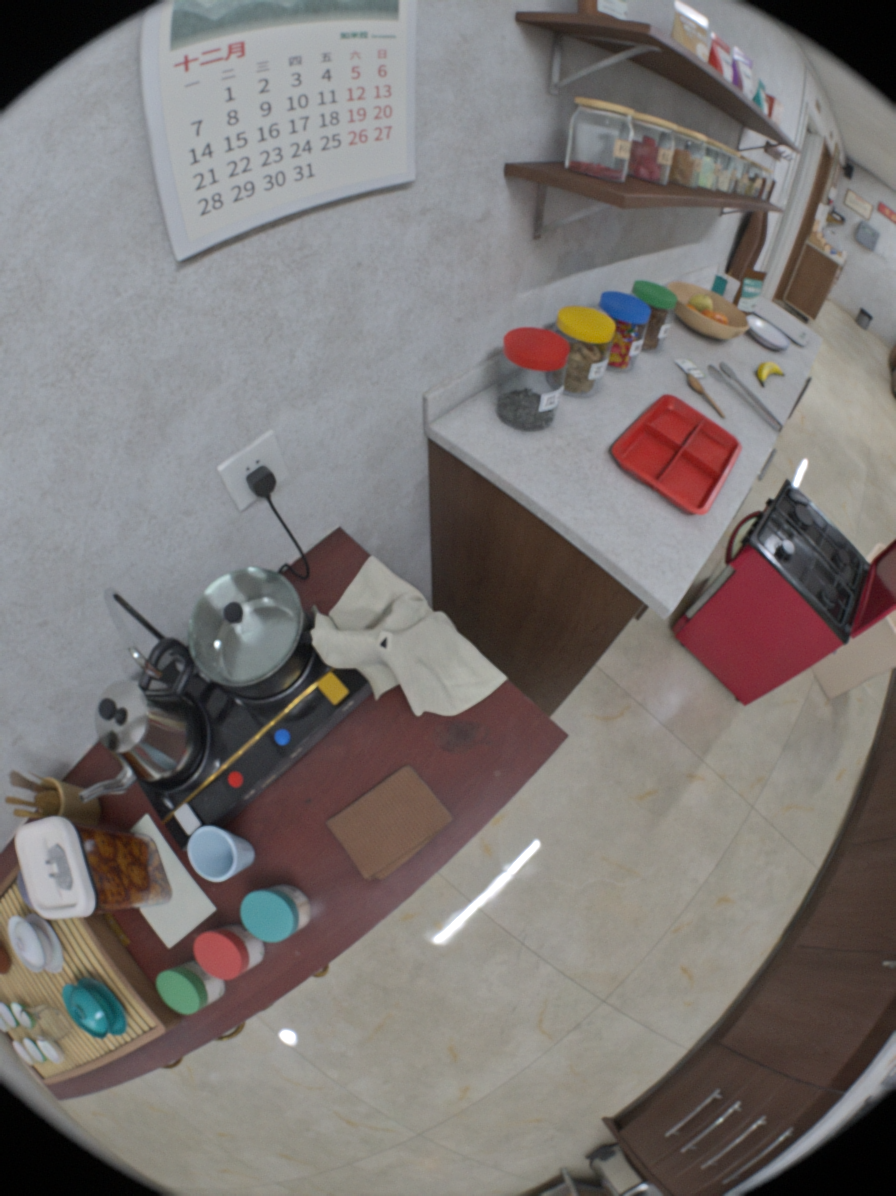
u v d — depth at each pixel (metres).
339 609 0.715
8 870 0.447
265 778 0.563
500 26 0.215
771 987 0.787
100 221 0.202
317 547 0.776
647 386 0.862
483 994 1.006
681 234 0.927
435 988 1.014
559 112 0.401
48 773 0.528
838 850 1.103
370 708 0.655
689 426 0.805
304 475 0.654
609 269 0.835
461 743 0.635
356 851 0.553
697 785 1.302
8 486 0.290
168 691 0.528
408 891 0.537
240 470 0.541
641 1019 0.926
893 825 0.838
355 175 0.337
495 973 1.041
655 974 1.007
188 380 0.405
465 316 0.659
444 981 1.027
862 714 1.382
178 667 0.603
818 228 2.663
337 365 0.555
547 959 1.060
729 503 0.723
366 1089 0.804
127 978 0.376
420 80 0.269
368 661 0.583
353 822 0.571
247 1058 0.816
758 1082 0.438
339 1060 0.860
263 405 0.511
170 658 0.659
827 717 1.387
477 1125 0.728
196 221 0.268
